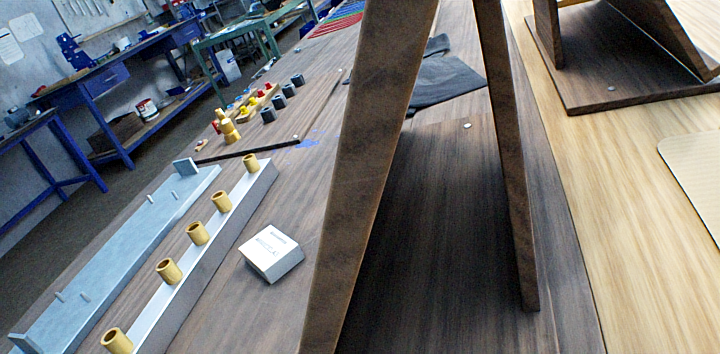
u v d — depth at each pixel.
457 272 0.332
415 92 0.669
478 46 0.801
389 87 0.074
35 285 2.356
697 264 0.271
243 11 5.541
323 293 0.114
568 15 0.752
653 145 0.392
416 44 0.068
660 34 0.478
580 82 0.523
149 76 4.710
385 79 0.073
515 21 0.859
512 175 0.220
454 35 0.914
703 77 0.419
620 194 0.355
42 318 0.486
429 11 0.065
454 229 0.375
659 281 0.273
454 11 1.100
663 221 0.314
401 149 0.534
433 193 0.432
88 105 3.197
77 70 3.501
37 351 0.419
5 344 0.486
